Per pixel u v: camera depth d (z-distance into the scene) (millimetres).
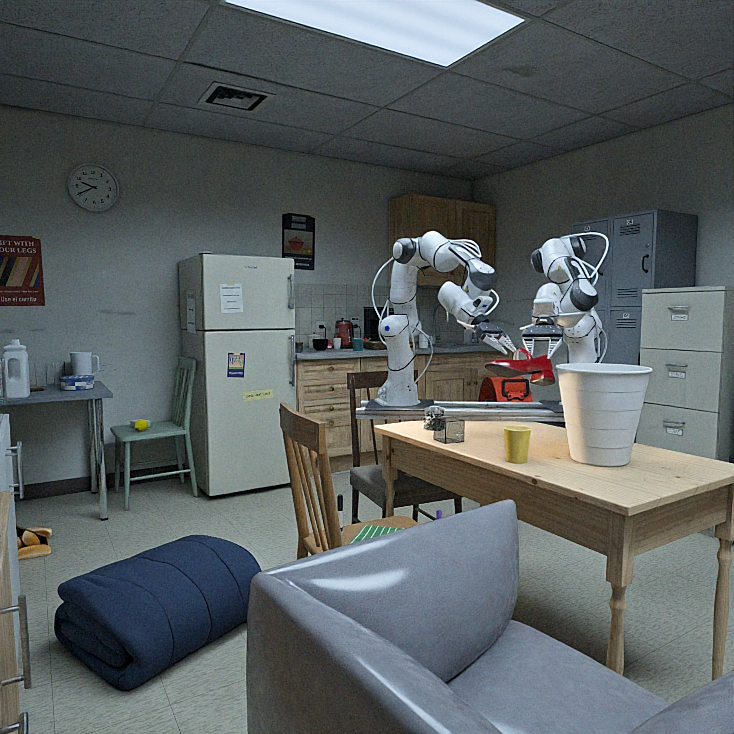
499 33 2504
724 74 2908
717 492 1537
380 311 4447
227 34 2517
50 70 2853
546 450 1780
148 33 2485
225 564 2078
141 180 3740
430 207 4626
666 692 1716
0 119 3304
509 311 4924
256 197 4165
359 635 791
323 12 2328
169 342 3916
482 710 948
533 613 2181
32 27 2422
